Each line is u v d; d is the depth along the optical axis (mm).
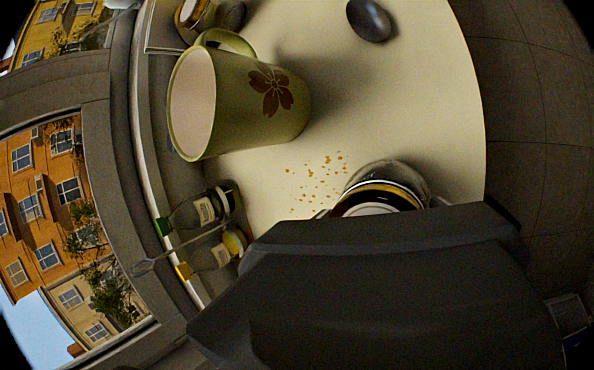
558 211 322
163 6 145
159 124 267
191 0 130
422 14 96
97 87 180
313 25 157
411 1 94
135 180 298
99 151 212
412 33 111
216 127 107
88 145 188
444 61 106
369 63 146
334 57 161
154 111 255
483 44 431
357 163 186
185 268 233
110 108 229
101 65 179
